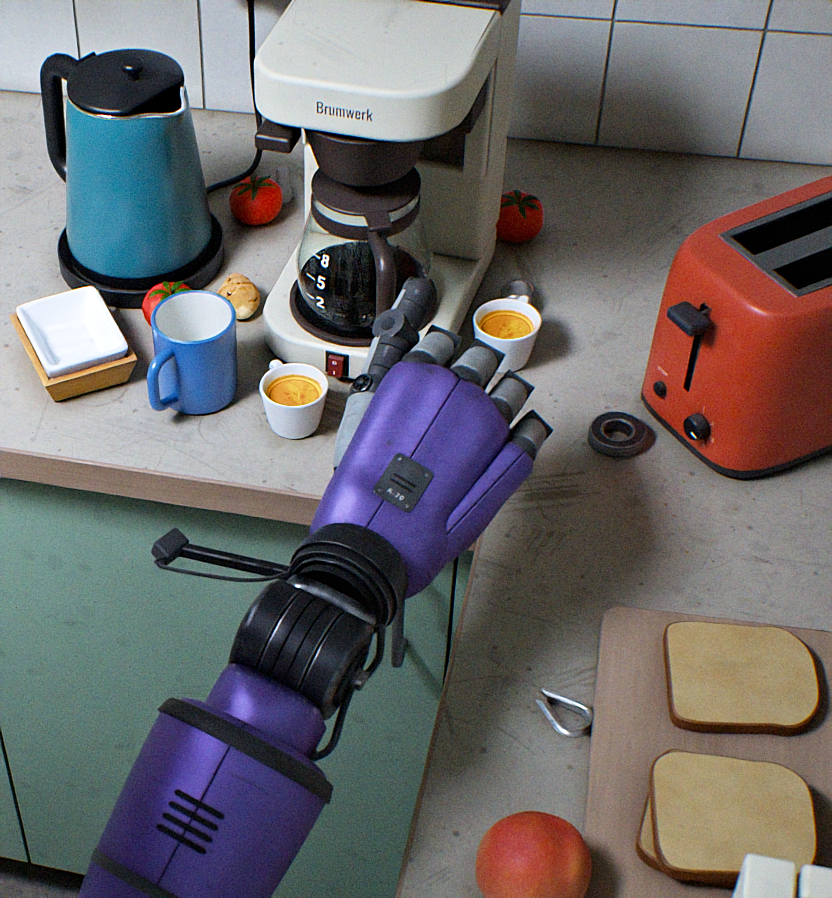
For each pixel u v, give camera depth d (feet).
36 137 6.632
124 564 5.801
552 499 5.075
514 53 5.307
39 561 5.925
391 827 6.474
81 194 5.675
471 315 5.687
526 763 4.431
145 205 5.616
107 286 5.872
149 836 3.857
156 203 5.621
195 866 3.820
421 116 4.767
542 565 4.898
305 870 6.872
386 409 4.323
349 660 3.946
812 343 4.701
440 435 4.289
